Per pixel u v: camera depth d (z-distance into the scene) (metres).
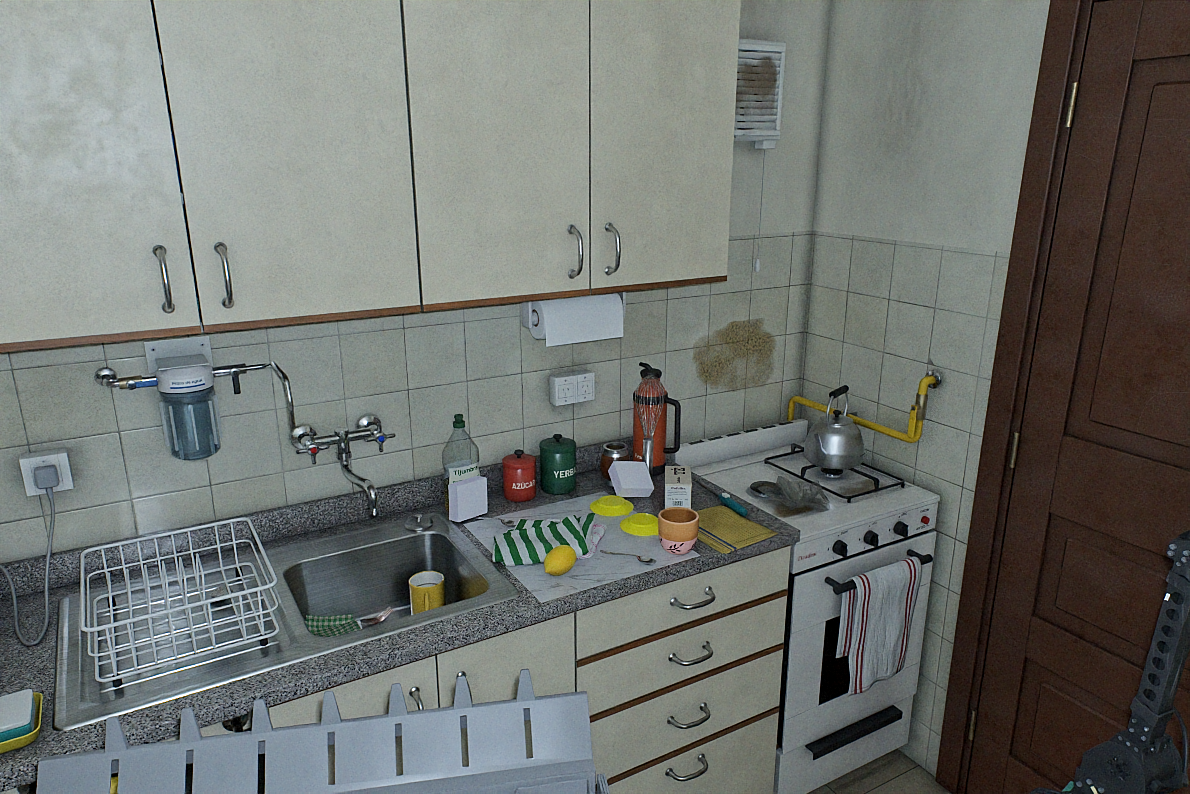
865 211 2.376
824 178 2.489
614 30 1.741
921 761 2.510
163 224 1.419
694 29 1.836
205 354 1.780
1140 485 1.846
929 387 2.258
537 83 1.686
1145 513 1.846
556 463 2.157
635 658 1.853
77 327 1.396
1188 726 1.842
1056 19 1.838
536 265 1.788
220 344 1.793
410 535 1.955
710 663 1.981
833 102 2.419
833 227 2.487
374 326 1.950
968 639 2.276
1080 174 1.856
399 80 1.551
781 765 2.234
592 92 1.752
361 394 1.976
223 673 1.452
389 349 1.983
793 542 1.983
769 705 2.132
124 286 1.414
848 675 2.423
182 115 1.393
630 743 1.913
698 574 1.886
